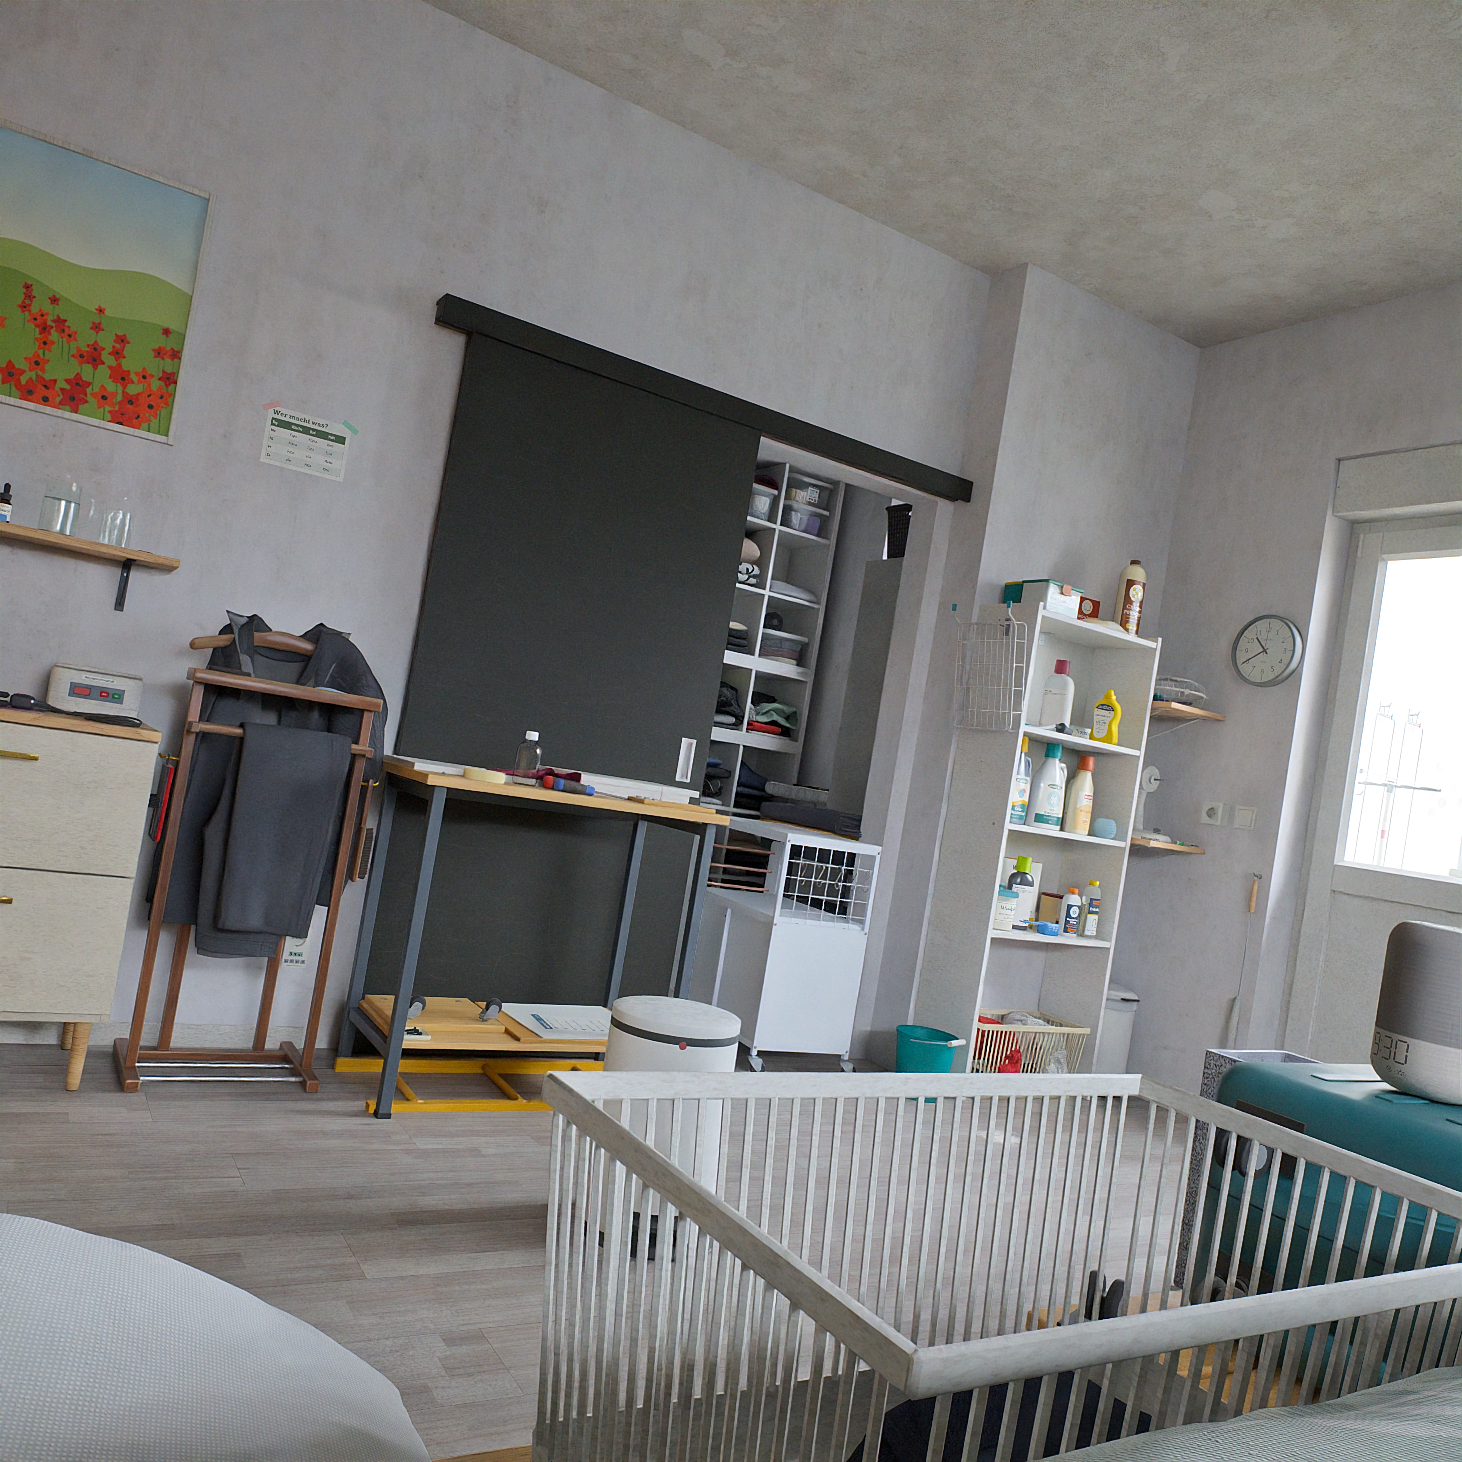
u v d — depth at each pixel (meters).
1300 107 3.022
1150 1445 0.201
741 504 3.703
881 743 4.253
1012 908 3.883
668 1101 2.242
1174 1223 0.957
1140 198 3.576
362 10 3.110
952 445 4.214
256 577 3.057
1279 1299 0.552
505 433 3.301
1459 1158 0.993
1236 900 4.080
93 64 2.807
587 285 3.474
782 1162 2.892
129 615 2.913
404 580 3.251
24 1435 0.501
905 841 4.173
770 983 3.681
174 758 2.710
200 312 2.955
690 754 3.670
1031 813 3.993
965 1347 0.447
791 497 6.255
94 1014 2.561
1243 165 3.317
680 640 3.620
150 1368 0.563
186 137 2.916
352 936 3.235
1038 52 2.976
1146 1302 0.962
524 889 3.408
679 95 3.433
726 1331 1.973
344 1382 0.665
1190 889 4.241
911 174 3.655
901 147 3.513
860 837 4.267
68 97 2.785
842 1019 3.801
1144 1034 4.309
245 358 3.014
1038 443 4.174
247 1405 0.577
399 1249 2.075
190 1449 0.532
